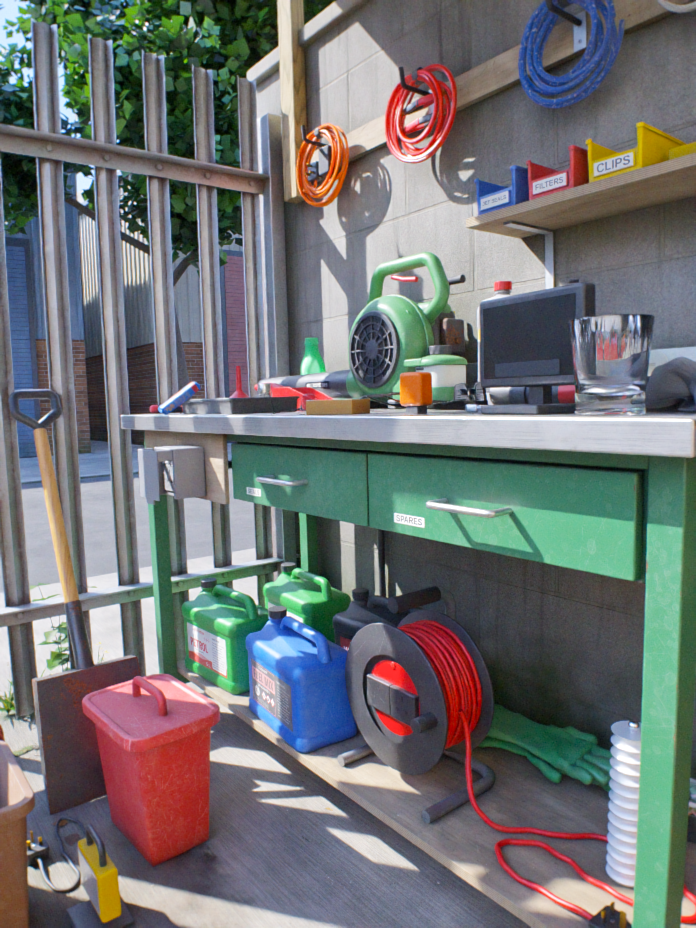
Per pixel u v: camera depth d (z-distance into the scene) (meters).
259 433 1.212
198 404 1.586
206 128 2.004
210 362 2.062
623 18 1.195
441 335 1.516
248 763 1.641
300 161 1.945
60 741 1.474
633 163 1.063
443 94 1.494
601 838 1.065
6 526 1.738
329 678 1.395
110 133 1.834
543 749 1.267
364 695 1.307
